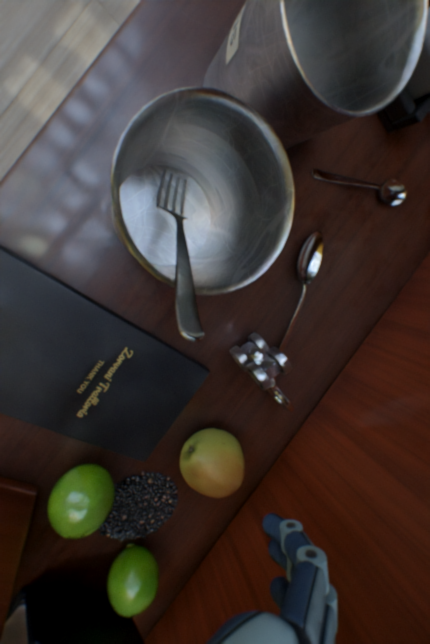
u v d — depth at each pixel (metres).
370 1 0.181
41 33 0.851
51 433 0.275
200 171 0.236
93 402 0.267
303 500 0.341
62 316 0.238
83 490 0.250
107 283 0.259
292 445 0.393
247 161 0.180
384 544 0.266
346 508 0.304
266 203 0.184
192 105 0.140
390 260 0.385
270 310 0.333
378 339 0.388
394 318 0.388
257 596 0.320
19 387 0.240
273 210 0.177
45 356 0.242
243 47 0.173
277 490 0.373
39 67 0.869
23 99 0.874
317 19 0.208
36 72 0.869
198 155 0.210
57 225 0.234
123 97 0.228
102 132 0.229
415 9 0.166
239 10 0.243
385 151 0.336
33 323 0.232
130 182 0.242
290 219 0.166
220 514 0.388
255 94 0.183
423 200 0.379
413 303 0.380
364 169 0.332
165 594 0.388
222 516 0.390
